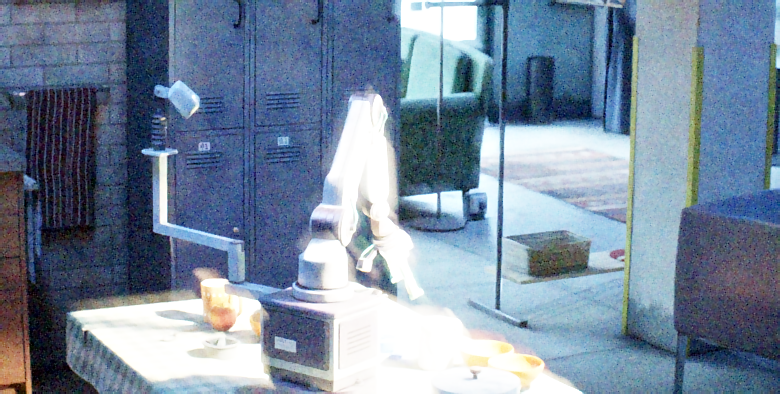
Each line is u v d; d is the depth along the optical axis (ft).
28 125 18.595
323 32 18.975
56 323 19.312
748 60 20.199
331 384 10.621
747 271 17.183
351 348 10.703
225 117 18.494
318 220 10.958
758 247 17.072
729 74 20.070
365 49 19.265
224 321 12.457
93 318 12.787
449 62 29.171
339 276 10.823
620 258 23.043
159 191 11.707
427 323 11.818
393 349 12.117
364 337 10.815
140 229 19.220
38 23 18.823
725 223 17.436
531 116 39.105
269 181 18.848
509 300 23.081
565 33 40.097
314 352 10.651
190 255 18.464
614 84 23.421
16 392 17.381
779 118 35.184
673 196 20.310
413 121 28.058
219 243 11.302
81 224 19.046
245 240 18.779
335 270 10.796
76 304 19.415
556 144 36.384
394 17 19.259
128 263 19.693
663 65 20.396
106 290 19.588
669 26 20.254
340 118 19.204
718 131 20.083
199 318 12.905
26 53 18.790
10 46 18.685
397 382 11.380
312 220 10.966
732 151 20.234
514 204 29.795
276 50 18.712
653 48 20.565
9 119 18.772
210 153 18.451
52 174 18.793
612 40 23.504
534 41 39.681
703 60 19.827
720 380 19.310
